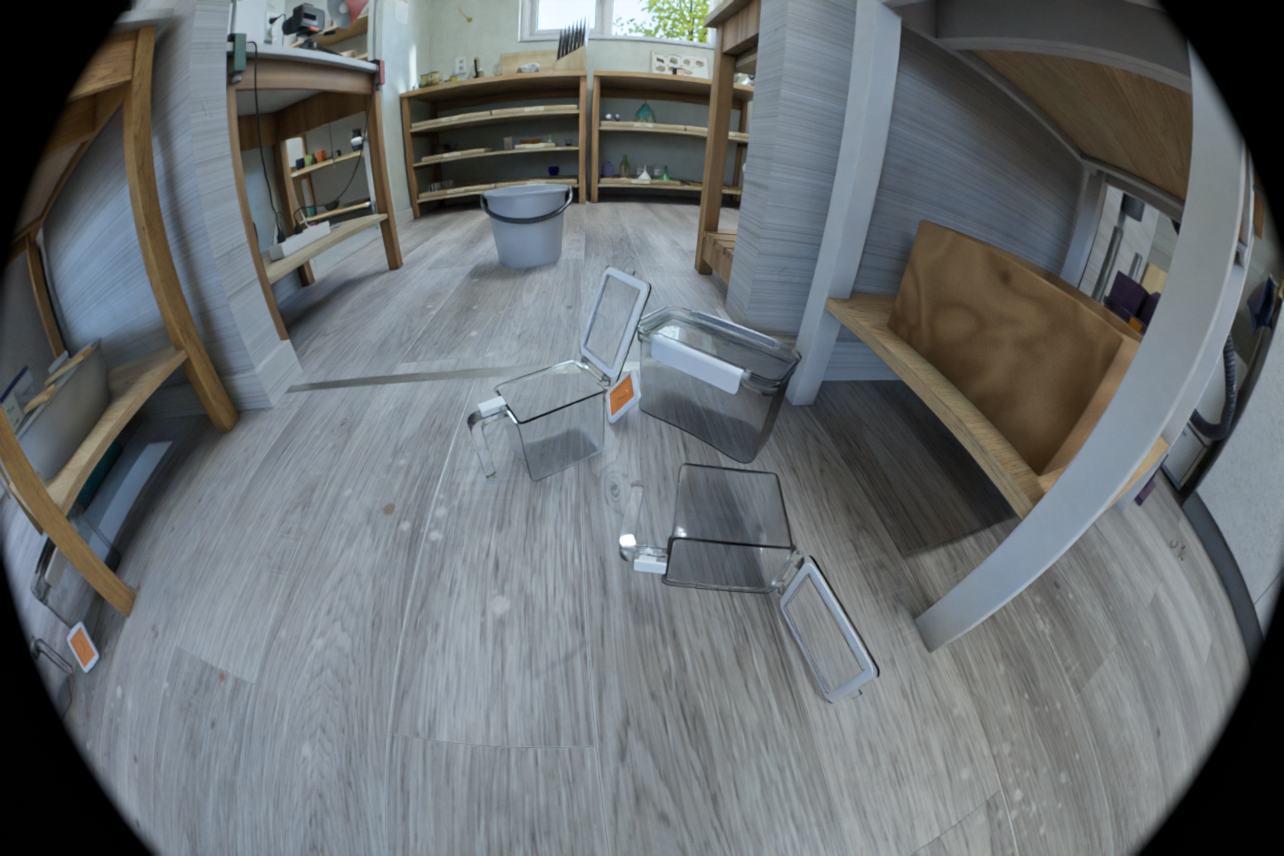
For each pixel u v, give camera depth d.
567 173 2.591
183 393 0.463
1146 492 0.405
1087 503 0.150
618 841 0.180
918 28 0.257
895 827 0.160
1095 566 0.325
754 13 0.517
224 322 0.429
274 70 0.348
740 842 0.177
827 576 0.381
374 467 0.466
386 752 0.205
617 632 0.331
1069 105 0.210
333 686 0.237
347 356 0.700
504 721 0.253
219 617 0.237
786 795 0.207
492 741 0.237
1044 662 0.243
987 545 0.396
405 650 0.287
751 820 0.192
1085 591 0.298
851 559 0.397
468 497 0.444
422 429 0.535
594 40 1.941
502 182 2.247
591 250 1.315
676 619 0.344
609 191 2.718
